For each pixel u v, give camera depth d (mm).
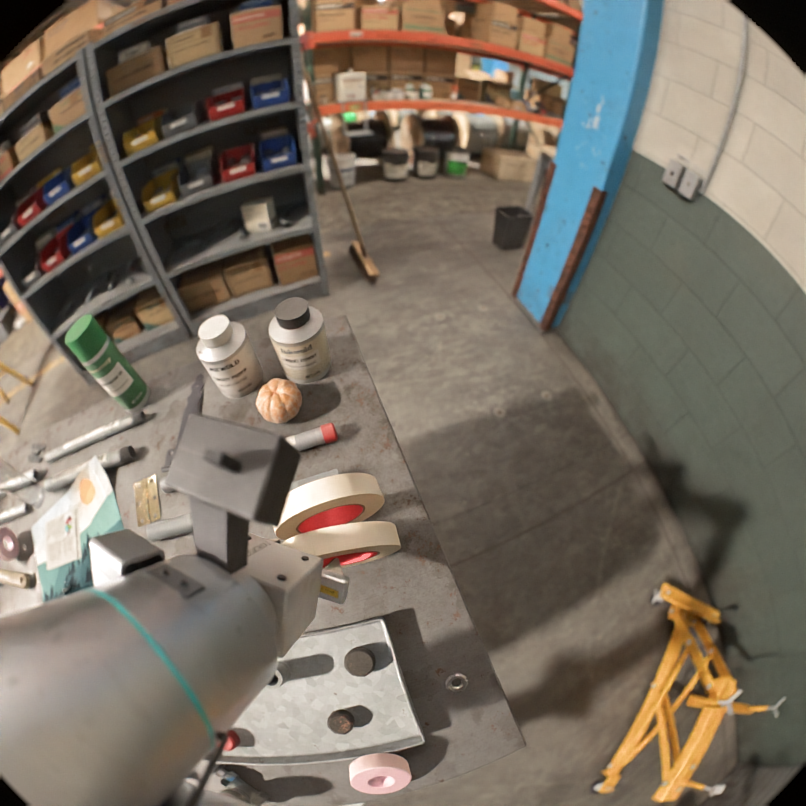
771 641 528
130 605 91
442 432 1486
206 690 88
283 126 1267
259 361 549
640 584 1099
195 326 1734
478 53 2304
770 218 421
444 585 374
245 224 1483
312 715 279
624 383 1458
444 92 2405
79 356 346
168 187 1132
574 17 1221
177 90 814
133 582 108
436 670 318
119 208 947
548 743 771
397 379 1633
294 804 199
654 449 1350
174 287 1547
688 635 766
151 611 96
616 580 1122
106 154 697
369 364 1679
